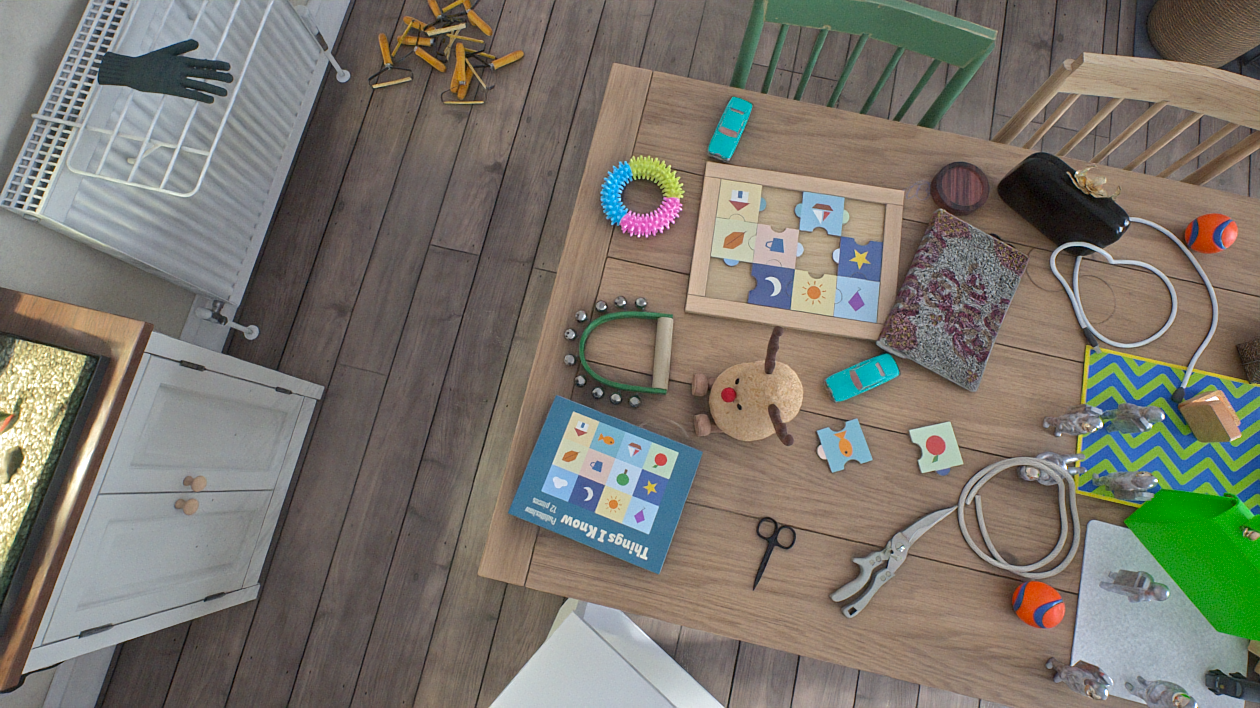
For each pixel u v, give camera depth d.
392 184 1.905
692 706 1.592
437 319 1.822
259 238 1.693
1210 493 0.984
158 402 1.180
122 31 1.163
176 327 1.640
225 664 1.641
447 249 1.864
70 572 1.058
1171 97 1.046
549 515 0.944
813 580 0.964
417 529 1.706
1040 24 2.006
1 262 1.166
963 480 0.993
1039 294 1.052
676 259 1.066
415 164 1.918
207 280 1.536
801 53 1.988
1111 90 1.050
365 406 1.773
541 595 1.672
